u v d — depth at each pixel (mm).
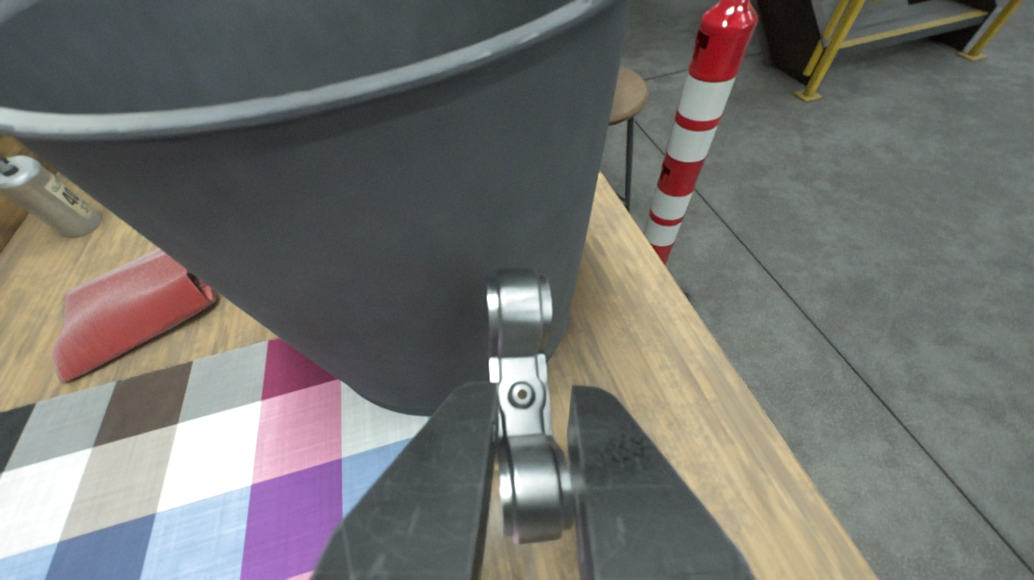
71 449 333
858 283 1408
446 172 126
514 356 157
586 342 351
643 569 82
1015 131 1802
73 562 282
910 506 1009
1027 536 952
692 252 1559
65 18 190
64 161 116
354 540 88
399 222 134
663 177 933
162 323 389
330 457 310
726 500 270
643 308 366
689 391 317
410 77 93
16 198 452
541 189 160
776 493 270
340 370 246
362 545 87
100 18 205
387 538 88
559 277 236
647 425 304
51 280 462
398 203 128
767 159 1843
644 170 1877
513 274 145
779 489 271
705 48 698
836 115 1993
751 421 299
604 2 113
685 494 99
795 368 1247
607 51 146
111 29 210
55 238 508
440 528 90
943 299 1341
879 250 1483
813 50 2075
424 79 94
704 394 314
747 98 2153
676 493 99
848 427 1132
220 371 365
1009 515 979
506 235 165
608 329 357
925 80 2101
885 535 978
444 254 155
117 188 120
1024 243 1443
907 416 1135
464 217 144
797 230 1576
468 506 95
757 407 305
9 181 437
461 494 98
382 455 307
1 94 145
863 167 1754
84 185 129
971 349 1232
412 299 172
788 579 243
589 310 370
